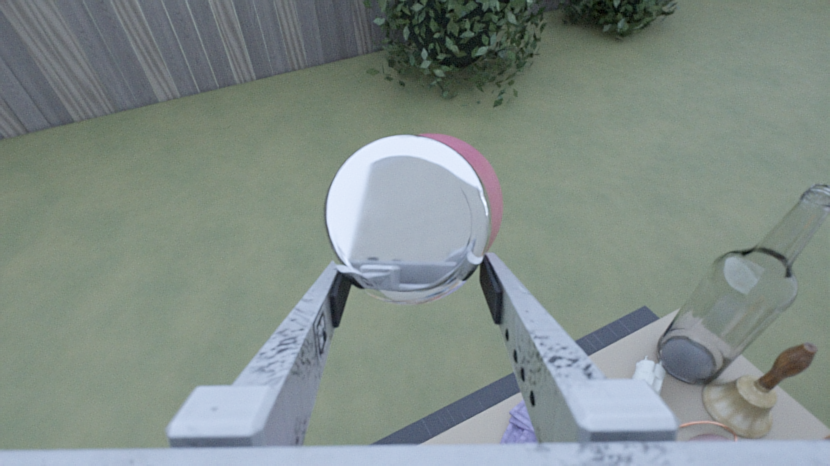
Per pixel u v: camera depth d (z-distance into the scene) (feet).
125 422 4.973
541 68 10.895
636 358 2.091
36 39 8.874
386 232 0.421
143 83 10.205
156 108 10.404
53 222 7.573
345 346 5.534
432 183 0.406
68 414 5.075
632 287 5.964
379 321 5.777
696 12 13.053
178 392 5.202
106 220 7.540
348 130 9.253
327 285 0.434
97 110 10.156
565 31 12.516
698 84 9.911
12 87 9.207
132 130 9.713
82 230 7.384
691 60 10.793
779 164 7.707
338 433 4.766
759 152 7.985
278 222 7.279
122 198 7.961
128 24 9.365
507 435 1.837
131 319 6.004
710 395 1.912
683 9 13.282
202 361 5.483
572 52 11.477
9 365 5.582
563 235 6.733
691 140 8.363
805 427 1.831
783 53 10.814
